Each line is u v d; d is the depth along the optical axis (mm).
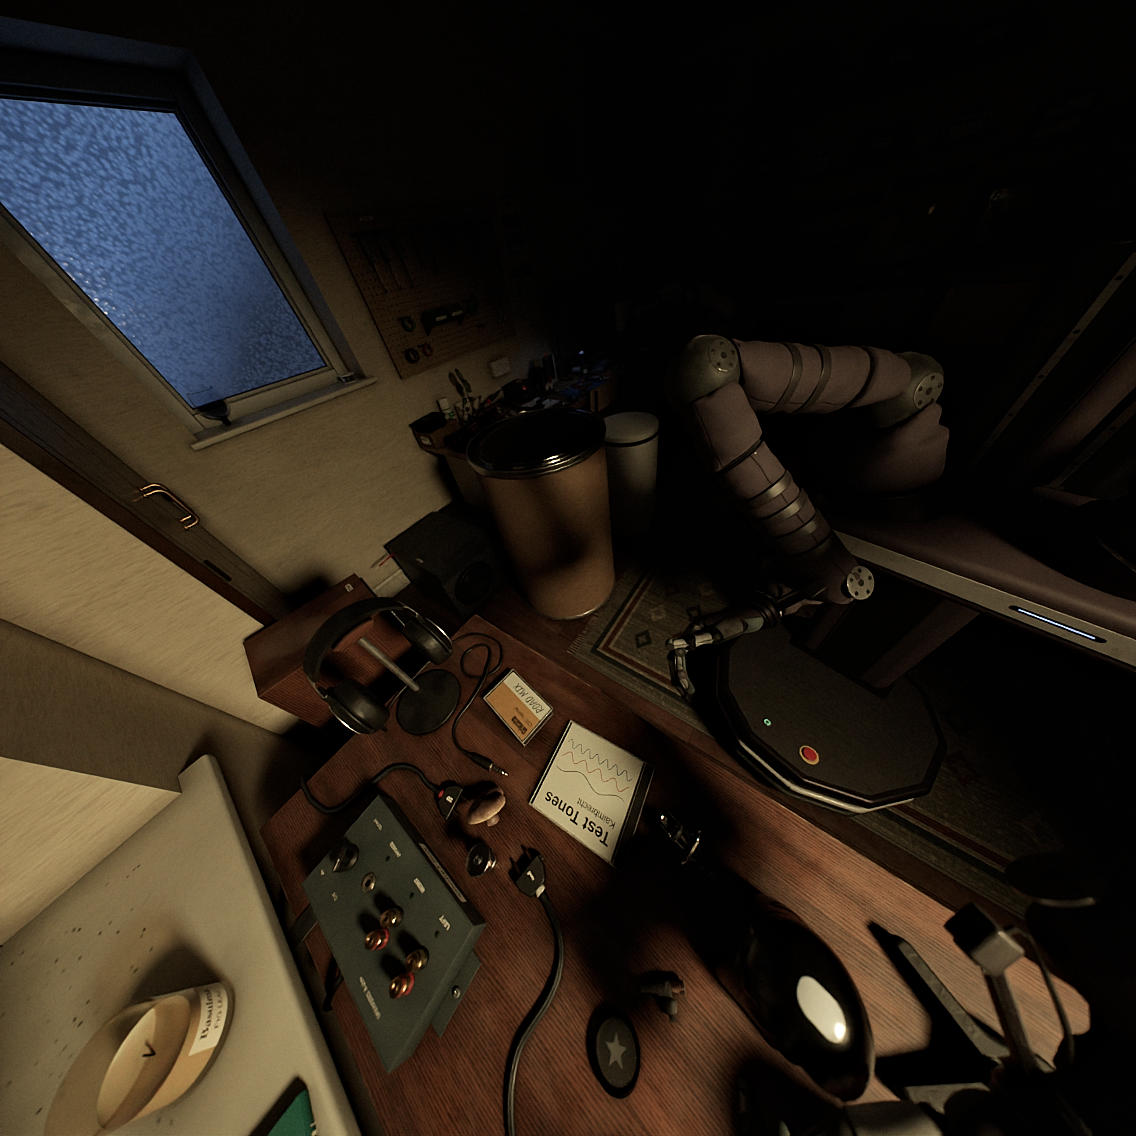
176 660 672
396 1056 299
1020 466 499
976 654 1285
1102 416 432
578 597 1596
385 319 1531
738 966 300
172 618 648
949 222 2291
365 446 1652
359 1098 338
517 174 1848
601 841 412
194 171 1118
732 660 1162
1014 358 516
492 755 512
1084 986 176
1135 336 383
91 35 842
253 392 1390
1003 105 1949
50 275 963
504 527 1357
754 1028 307
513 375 2273
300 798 509
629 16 1969
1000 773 1026
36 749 381
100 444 996
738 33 2294
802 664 1114
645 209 2882
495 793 456
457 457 1716
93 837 424
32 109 888
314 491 1536
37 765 369
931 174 2181
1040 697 1152
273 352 1411
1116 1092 164
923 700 986
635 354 2549
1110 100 1784
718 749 1190
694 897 372
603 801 442
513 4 1565
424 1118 299
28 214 926
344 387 1484
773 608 485
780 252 2846
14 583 498
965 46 1823
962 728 1122
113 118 980
